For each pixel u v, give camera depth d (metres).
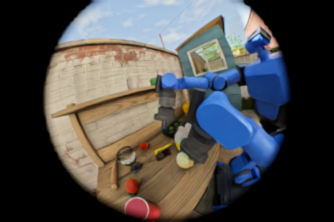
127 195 0.090
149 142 0.487
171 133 0.493
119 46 0.448
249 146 0.057
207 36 0.622
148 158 0.323
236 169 0.178
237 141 0.062
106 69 0.392
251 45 0.105
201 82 0.305
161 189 0.134
